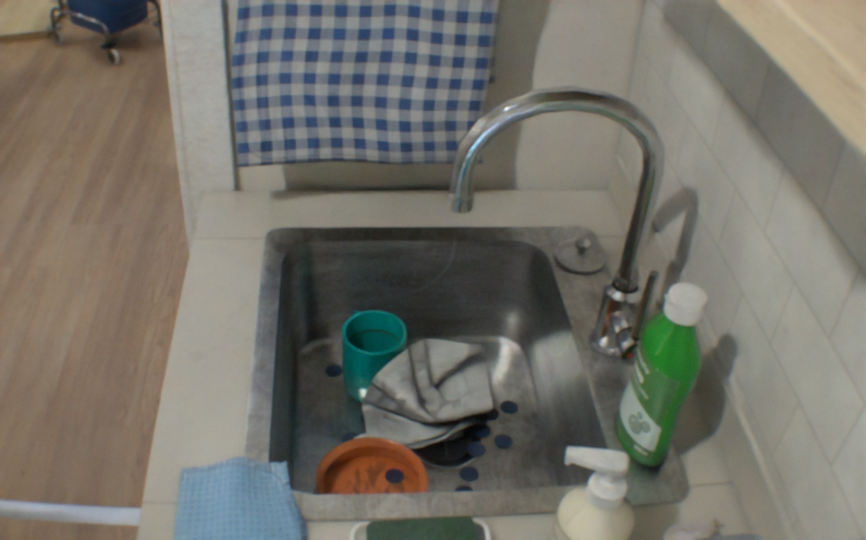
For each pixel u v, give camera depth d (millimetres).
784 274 722
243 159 1064
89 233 2585
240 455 813
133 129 3118
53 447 1900
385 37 992
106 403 2028
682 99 954
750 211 790
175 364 907
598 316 937
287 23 962
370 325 1103
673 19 968
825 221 650
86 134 3081
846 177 616
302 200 1170
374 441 990
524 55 1104
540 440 1052
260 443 823
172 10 1014
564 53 1105
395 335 1100
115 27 3561
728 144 836
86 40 3797
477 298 1162
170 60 1072
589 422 898
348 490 969
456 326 1187
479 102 1055
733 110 820
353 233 1108
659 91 1027
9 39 3795
